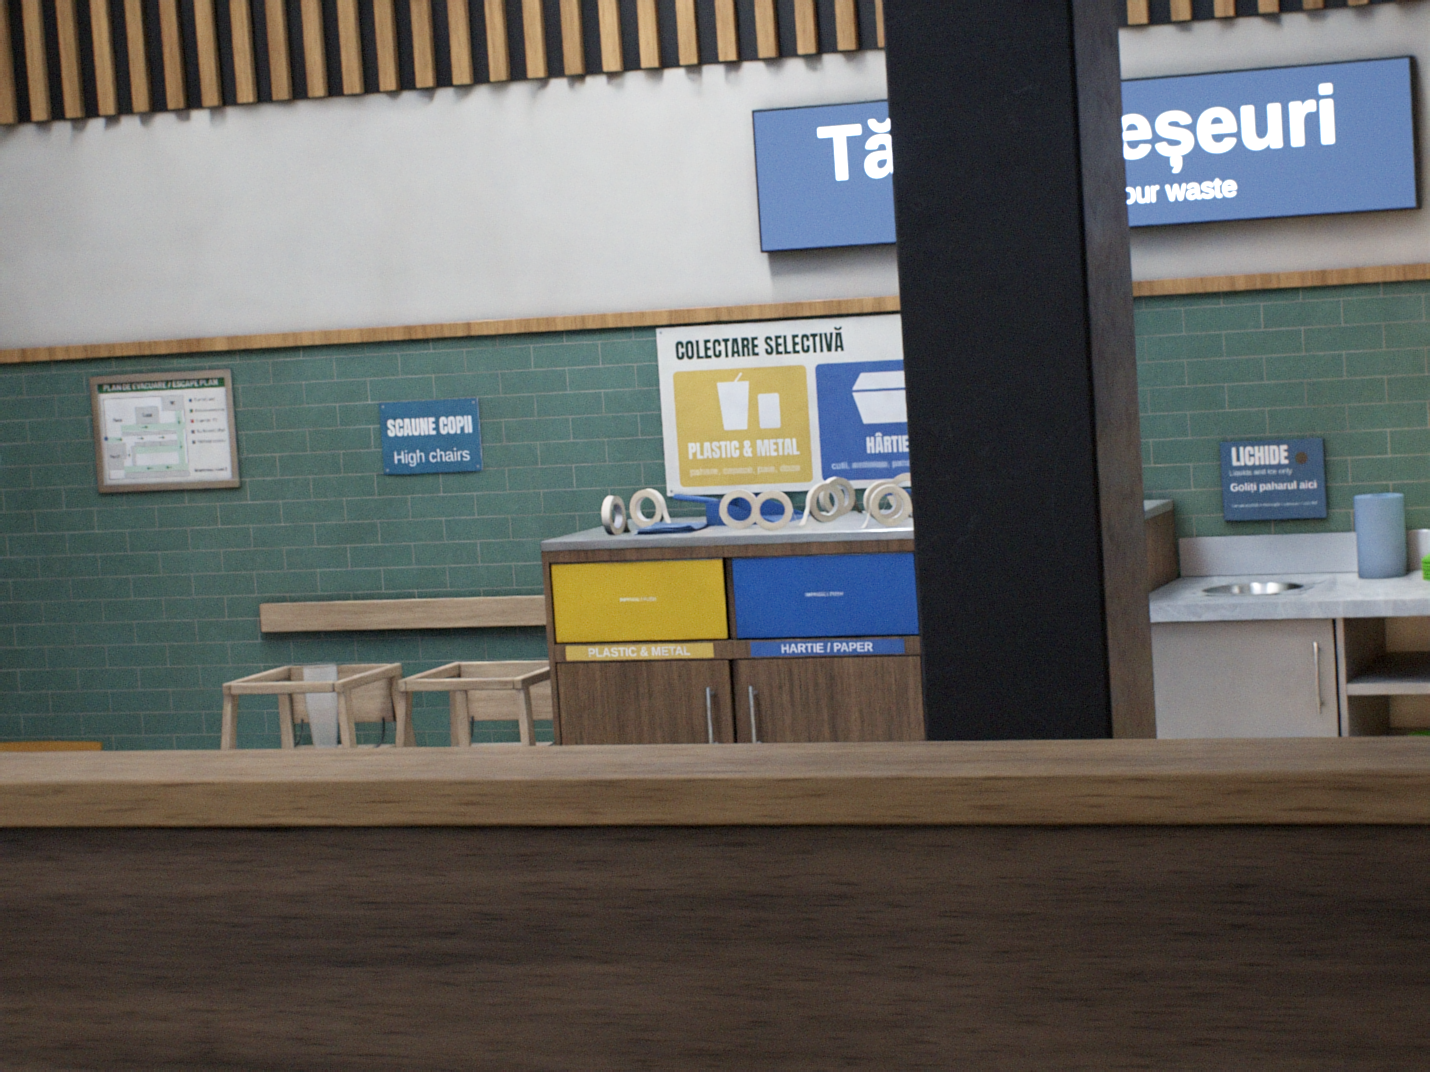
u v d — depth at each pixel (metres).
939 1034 1.907
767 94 8.805
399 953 2.022
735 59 8.790
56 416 9.643
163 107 9.423
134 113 9.456
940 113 2.884
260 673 9.176
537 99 9.033
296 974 2.048
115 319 9.552
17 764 2.166
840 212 8.713
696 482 8.973
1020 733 2.916
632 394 9.016
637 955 1.967
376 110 9.202
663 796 1.940
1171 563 8.487
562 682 8.516
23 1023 2.120
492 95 9.077
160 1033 2.086
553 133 9.027
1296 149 8.287
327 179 9.275
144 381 9.522
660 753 2.026
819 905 1.924
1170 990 1.857
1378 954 1.814
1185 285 8.450
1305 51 8.307
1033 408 2.882
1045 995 1.882
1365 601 7.762
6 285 9.665
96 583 9.653
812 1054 1.935
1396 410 8.311
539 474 9.135
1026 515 2.894
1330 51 8.285
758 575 8.306
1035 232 2.866
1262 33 8.339
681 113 8.893
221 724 9.558
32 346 9.655
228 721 8.994
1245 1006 1.843
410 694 8.833
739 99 8.833
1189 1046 1.856
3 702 9.803
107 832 2.084
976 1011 1.898
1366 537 8.193
